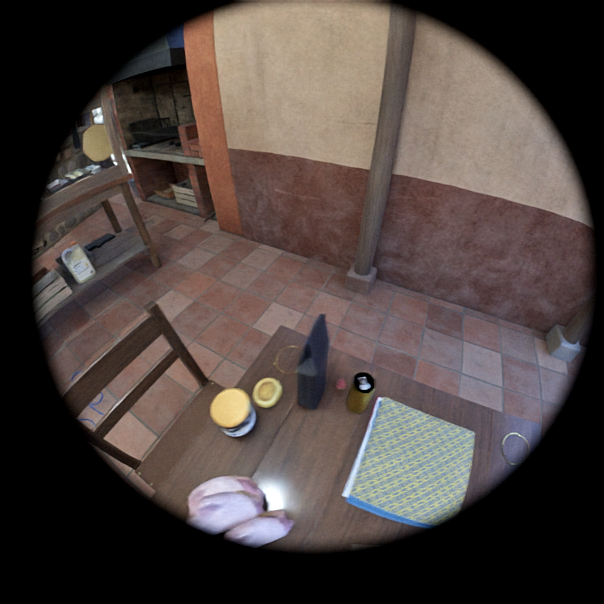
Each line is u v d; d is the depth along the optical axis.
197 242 2.549
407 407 0.626
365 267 1.885
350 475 0.505
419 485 0.482
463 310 1.893
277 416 0.608
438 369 1.502
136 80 2.583
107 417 0.600
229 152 2.056
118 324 1.699
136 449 1.087
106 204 2.014
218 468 0.508
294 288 2.046
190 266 2.240
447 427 0.580
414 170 1.514
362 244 1.771
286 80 1.512
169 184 3.501
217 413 0.494
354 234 1.990
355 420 0.604
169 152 2.567
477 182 1.384
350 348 1.619
